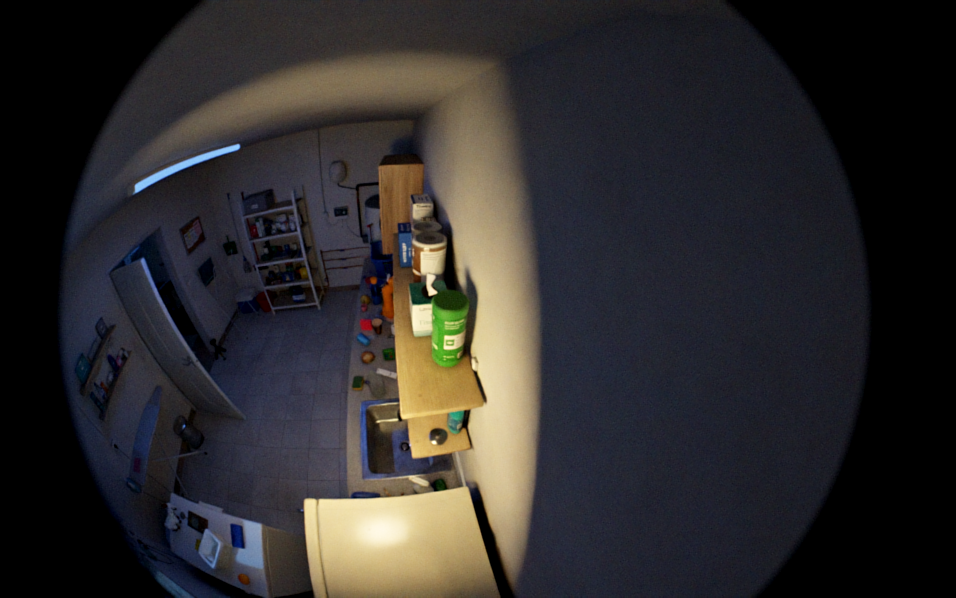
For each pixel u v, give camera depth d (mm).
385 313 2144
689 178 112
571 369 286
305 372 2639
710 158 90
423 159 1627
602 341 232
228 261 2911
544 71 228
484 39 223
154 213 1104
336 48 211
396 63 344
